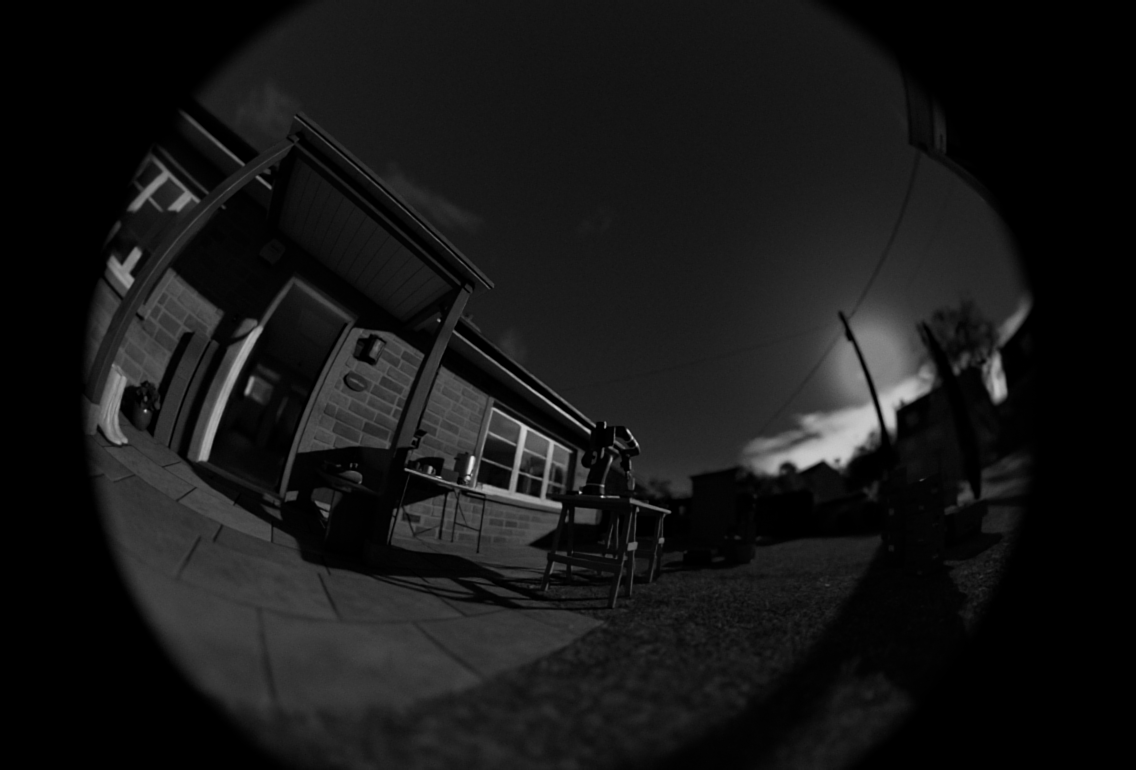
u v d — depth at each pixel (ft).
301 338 11.619
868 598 1.814
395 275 6.928
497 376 12.908
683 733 0.786
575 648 2.583
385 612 2.320
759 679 1.242
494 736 0.801
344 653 1.143
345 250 5.862
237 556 1.319
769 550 12.399
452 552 7.476
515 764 0.541
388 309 8.480
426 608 2.925
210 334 3.034
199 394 2.642
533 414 15.439
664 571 8.725
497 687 1.489
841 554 6.151
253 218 3.572
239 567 1.180
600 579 7.184
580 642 2.791
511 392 14.149
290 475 5.112
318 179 3.519
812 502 20.249
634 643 2.766
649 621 3.649
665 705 1.247
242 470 4.833
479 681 1.515
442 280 7.097
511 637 2.686
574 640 2.851
